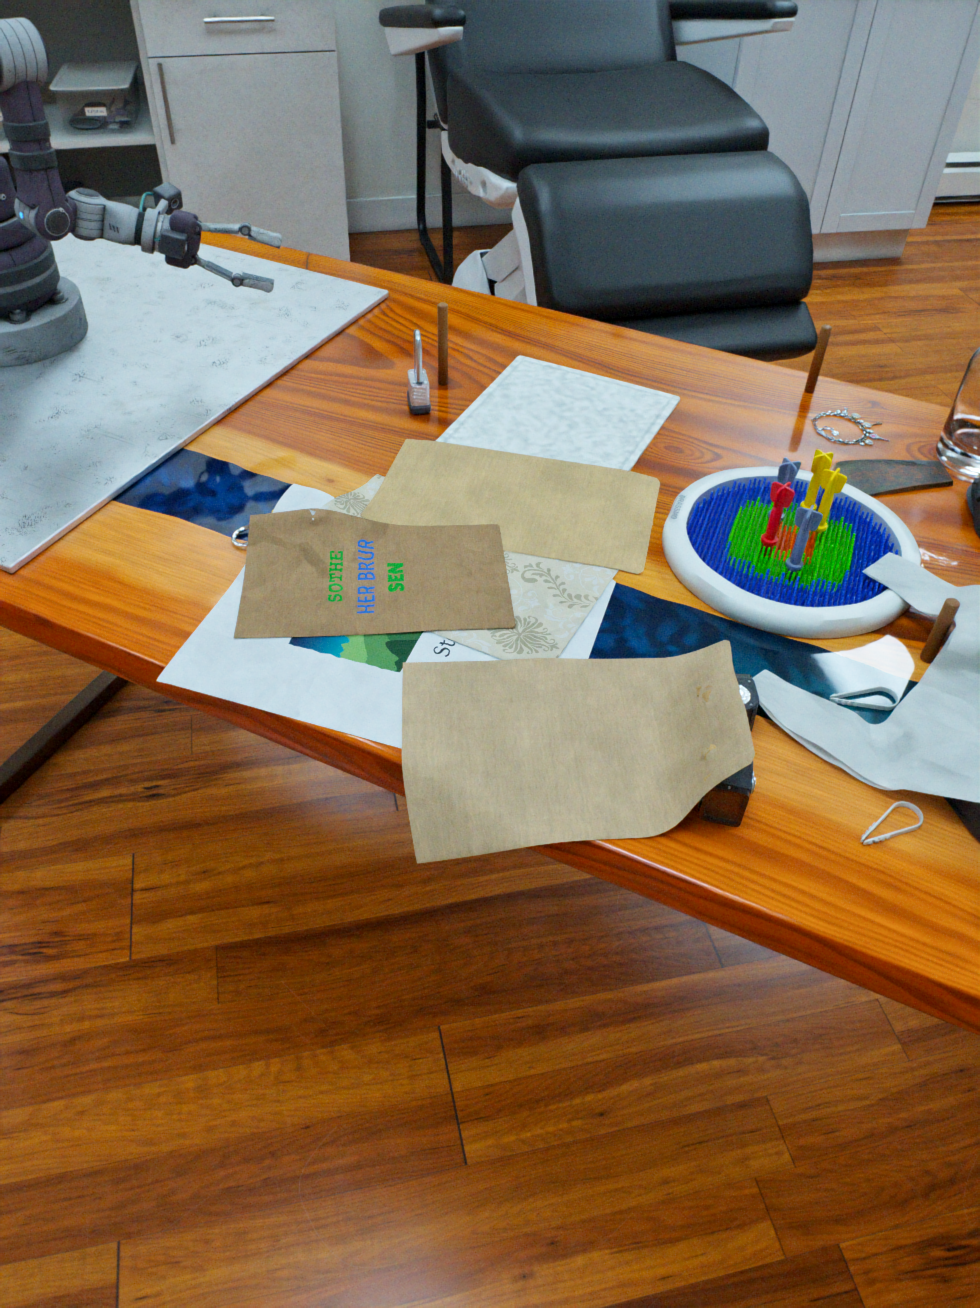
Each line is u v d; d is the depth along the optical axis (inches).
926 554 38.74
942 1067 54.34
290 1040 54.51
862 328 118.69
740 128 75.40
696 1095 52.96
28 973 56.81
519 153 72.09
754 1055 54.62
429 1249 47.29
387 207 133.42
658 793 29.73
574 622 35.14
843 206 124.43
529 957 58.54
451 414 45.13
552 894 61.65
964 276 130.85
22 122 37.05
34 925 59.02
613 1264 47.03
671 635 34.98
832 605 35.95
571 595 36.21
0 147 100.09
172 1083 52.60
